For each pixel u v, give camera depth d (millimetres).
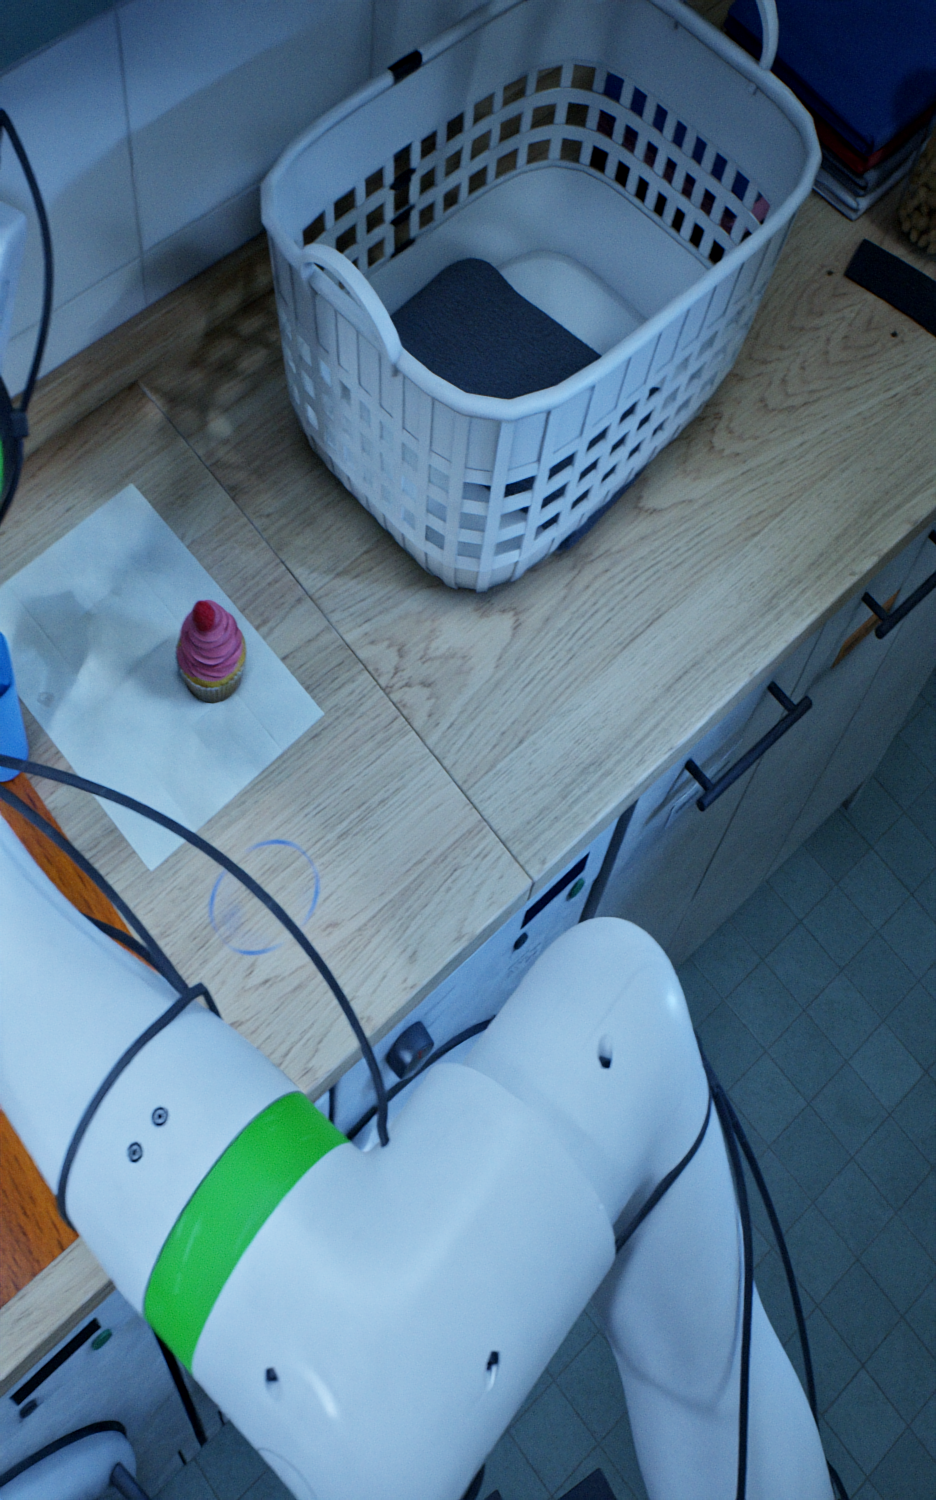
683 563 1167
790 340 1271
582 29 1152
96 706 1098
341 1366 520
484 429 946
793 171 1074
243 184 1172
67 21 940
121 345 1179
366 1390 518
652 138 1185
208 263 1209
